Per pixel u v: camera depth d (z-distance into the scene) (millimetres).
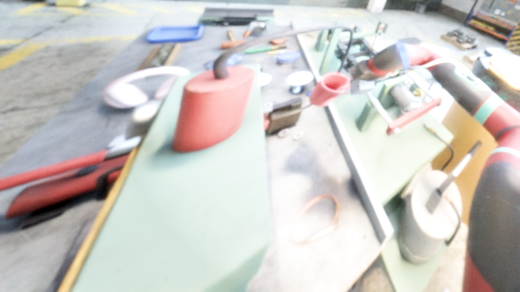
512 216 213
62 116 576
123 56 848
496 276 194
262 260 214
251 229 217
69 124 561
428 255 676
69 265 347
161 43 990
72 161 414
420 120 1047
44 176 388
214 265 188
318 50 1450
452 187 800
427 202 703
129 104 631
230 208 228
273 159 609
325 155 662
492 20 5604
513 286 186
